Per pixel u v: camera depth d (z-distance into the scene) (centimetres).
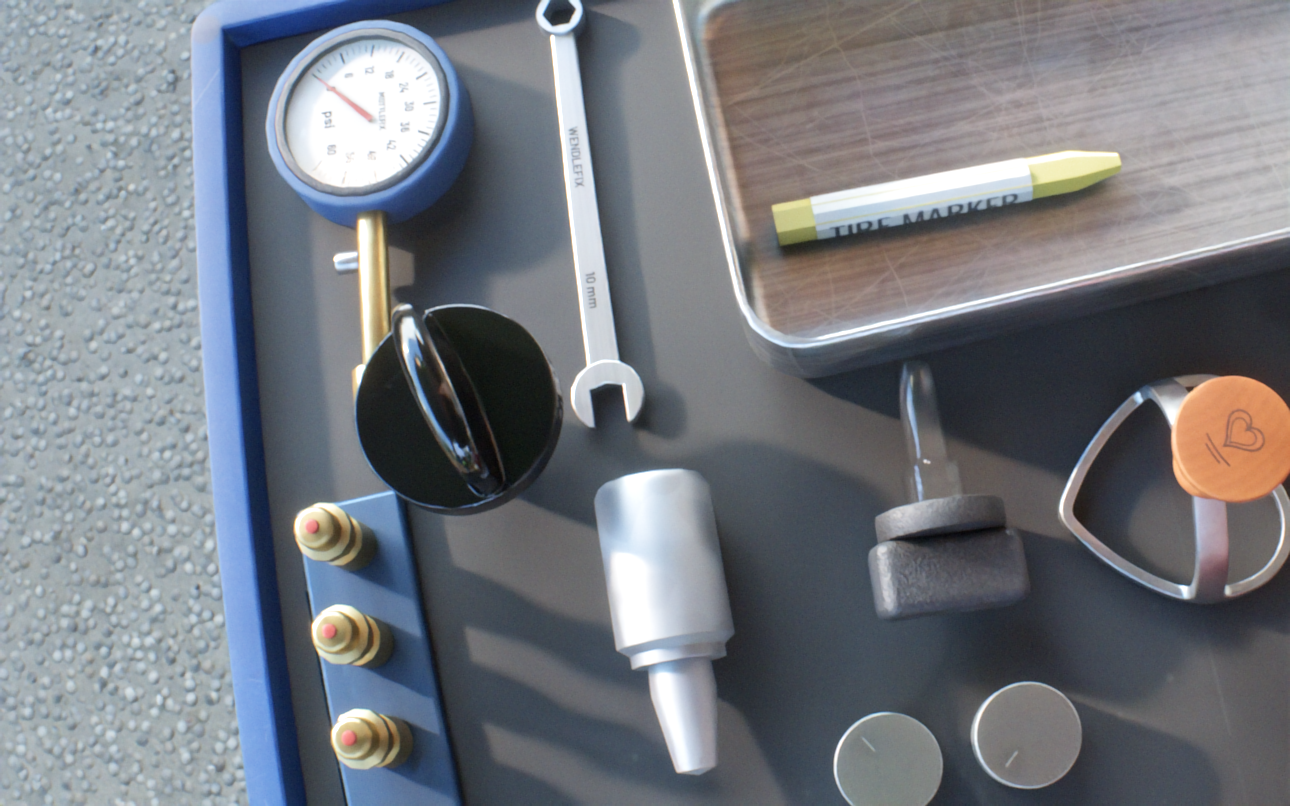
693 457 45.2
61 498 122.9
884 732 40.8
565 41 49.2
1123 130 49.0
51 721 116.0
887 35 49.9
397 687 41.9
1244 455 37.6
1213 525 41.5
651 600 40.5
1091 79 49.6
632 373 45.5
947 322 43.4
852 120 48.8
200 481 123.9
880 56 49.7
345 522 40.9
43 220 131.7
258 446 45.0
